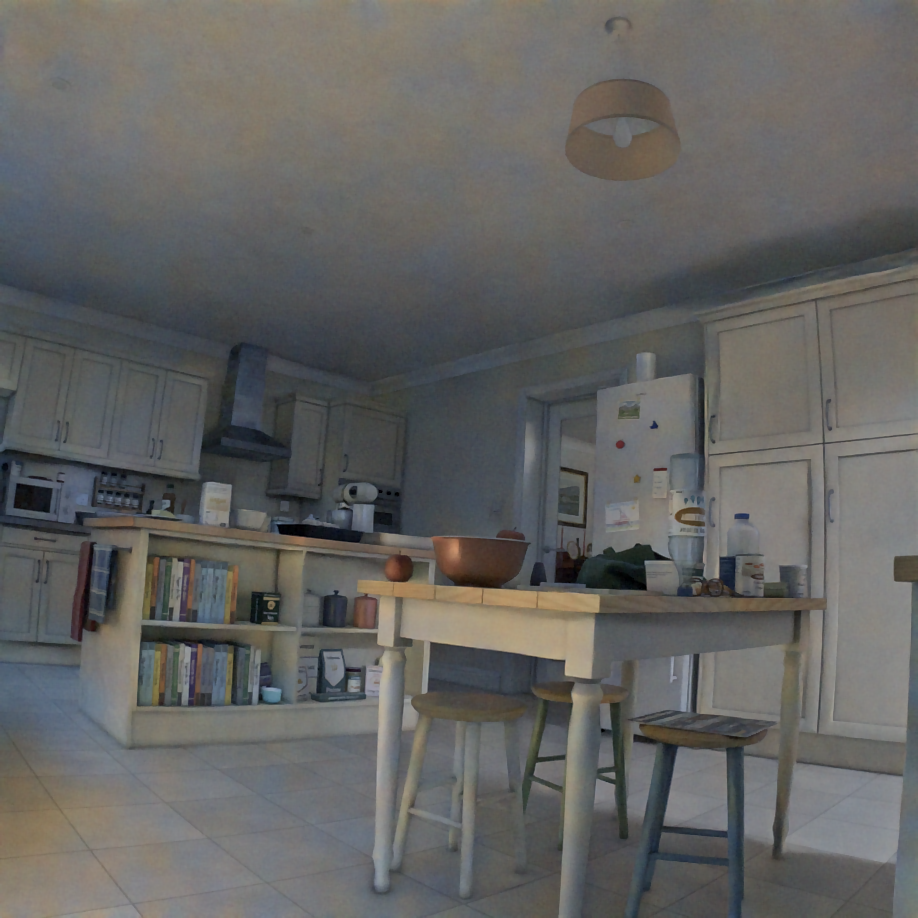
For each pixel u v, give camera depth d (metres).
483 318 4.933
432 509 5.930
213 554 3.170
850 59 2.132
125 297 4.791
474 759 1.666
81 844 1.596
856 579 2.905
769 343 3.397
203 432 5.652
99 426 4.792
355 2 2.109
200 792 2.186
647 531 3.662
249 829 1.907
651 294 4.322
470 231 3.693
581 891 1.198
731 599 1.535
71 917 1.231
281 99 2.634
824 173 2.833
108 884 1.404
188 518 3.111
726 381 3.544
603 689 2.146
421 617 1.624
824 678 2.916
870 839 1.913
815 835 1.986
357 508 3.881
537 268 4.087
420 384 6.305
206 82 2.517
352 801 2.290
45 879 1.371
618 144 2.061
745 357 3.484
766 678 3.123
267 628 3.070
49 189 3.291
